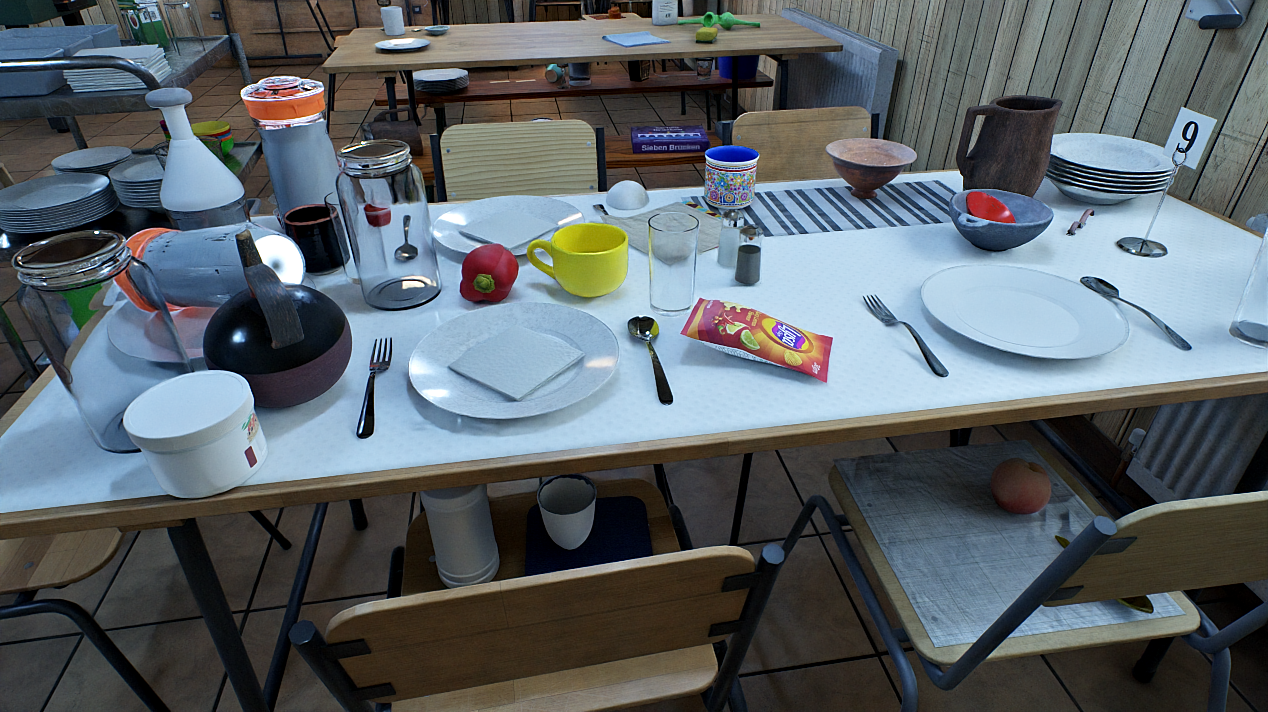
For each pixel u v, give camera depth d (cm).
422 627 51.9
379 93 315.7
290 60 583.1
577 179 153.1
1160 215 124.6
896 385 83.2
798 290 102.7
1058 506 106.0
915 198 131.8
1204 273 106.3
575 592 52.5
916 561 97.6
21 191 176.7
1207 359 87.3
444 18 457.9
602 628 58.3
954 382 83.7
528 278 106.3
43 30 189.6
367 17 579.6
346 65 232.2
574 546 97.7
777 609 145.1
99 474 71.5
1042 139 118.2
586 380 82.0
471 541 89.1
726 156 129.5
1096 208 127.5
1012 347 87.0
